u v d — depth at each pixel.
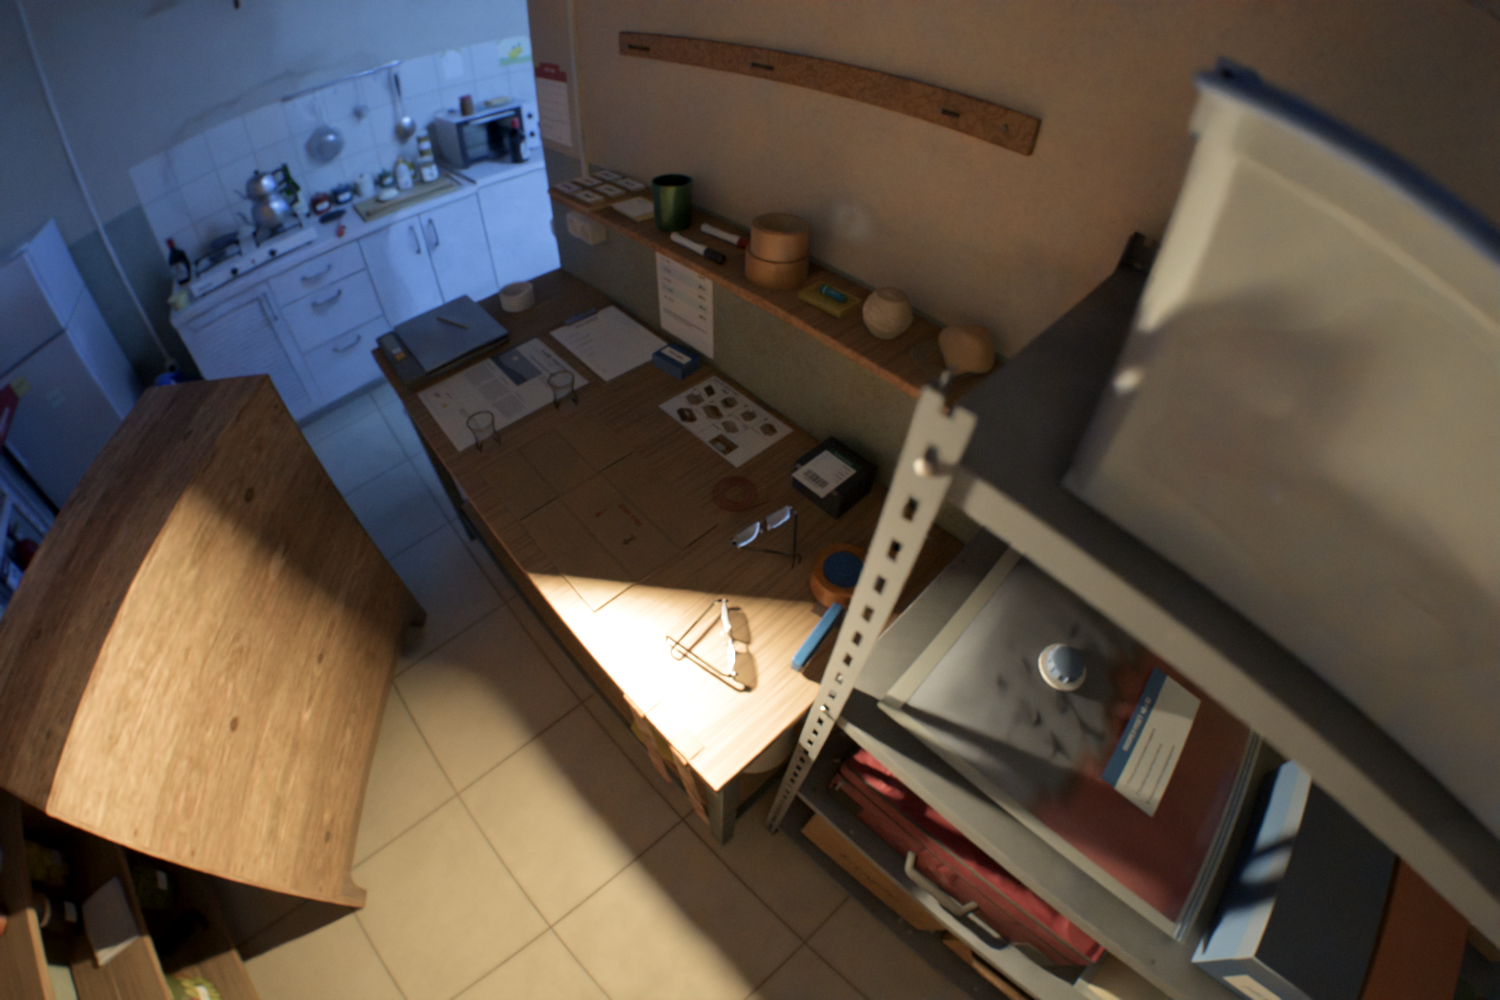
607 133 1.218
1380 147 0.124
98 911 0.637
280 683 1.062
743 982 1.204
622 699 1.527
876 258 0.901
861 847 0.957
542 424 1.252
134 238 1.641
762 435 1.258
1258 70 0.377
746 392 1.354
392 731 1.572
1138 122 0.509
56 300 1.213
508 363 1.397
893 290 0.818
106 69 1.115
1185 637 0.279
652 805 1.514
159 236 1.738
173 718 0.723
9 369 1.127
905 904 1.117
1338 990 0.311
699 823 1.489
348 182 2.339
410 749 1.543
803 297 0.902
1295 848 0.440
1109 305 0.519
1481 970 0.295
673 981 1.196
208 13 1.326
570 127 1.307
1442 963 0.278
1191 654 0.280
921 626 0.777
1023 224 0.689
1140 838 0.540
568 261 1.697
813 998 1.179
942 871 0.848
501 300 1.544
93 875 0.694
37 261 1.084
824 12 0.698
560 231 1.635
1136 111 0.503
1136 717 0.637
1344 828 0.442
